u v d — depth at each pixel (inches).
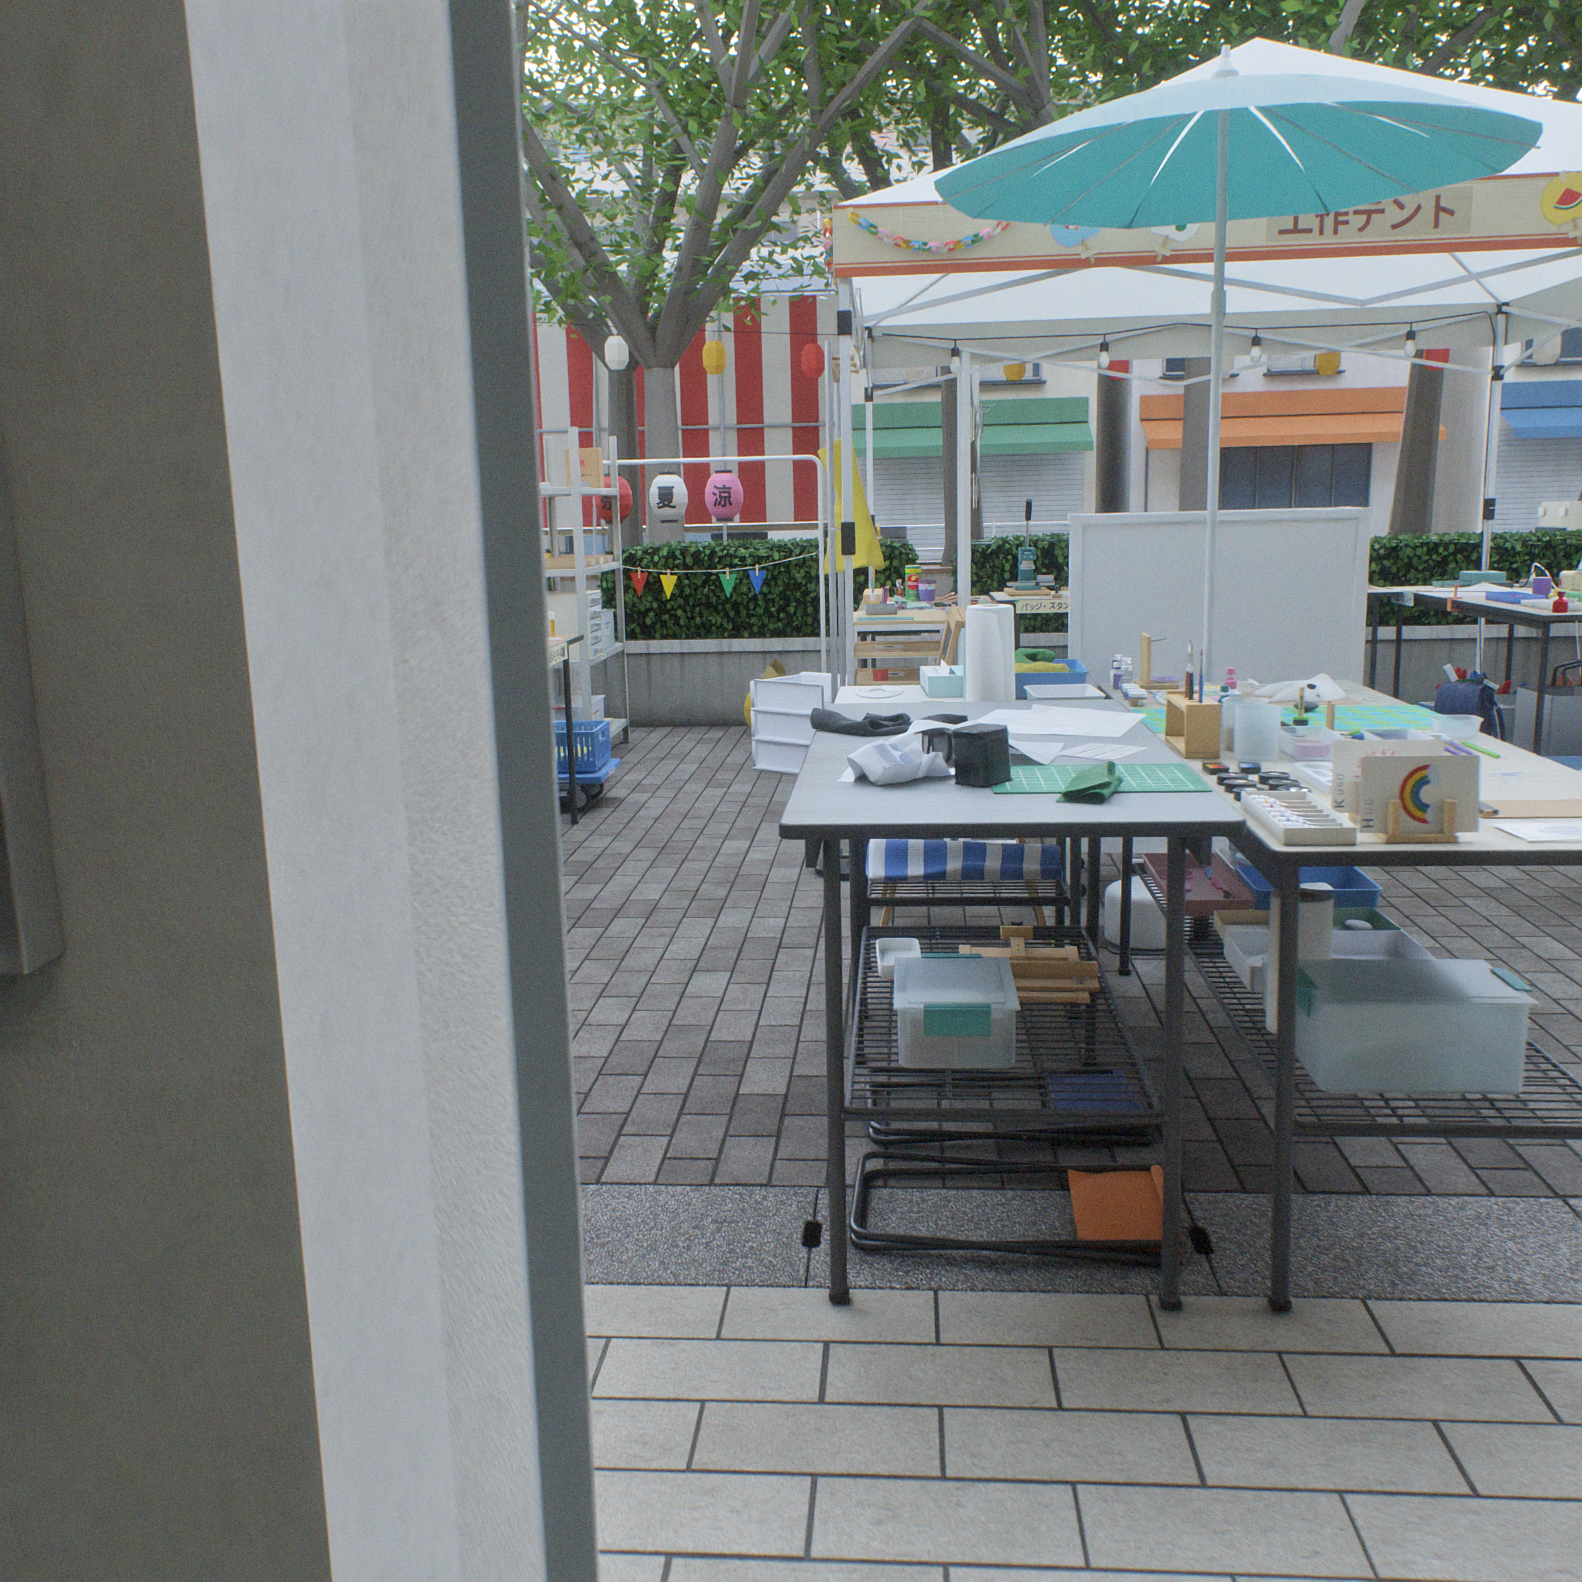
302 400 13.77
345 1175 14.63
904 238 171.25
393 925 16.04
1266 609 161.90
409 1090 16.51
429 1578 17.07
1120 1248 89.87
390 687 16.02
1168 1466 70.94
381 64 15.97
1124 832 74.97
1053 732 103.63
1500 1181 99.25
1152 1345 81.05
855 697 138.27
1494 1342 80.62
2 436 12.38
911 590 255.23
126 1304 13.85
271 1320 13.76
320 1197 14.01
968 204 152.34
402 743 16.38
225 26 12.30
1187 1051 123.71
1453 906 165.00
